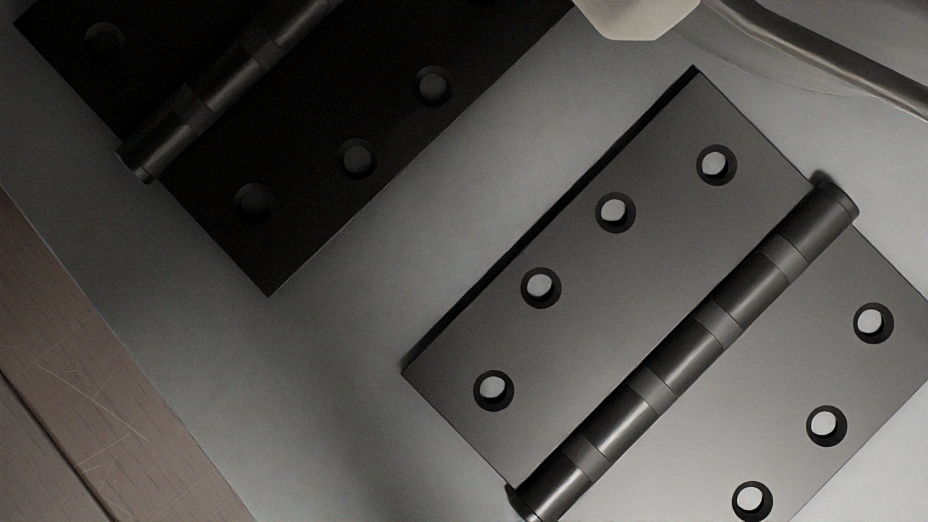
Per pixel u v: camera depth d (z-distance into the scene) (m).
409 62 0.466
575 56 0.472
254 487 0.468
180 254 0.470
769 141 0.464
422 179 0.471
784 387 0.463
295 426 0.468
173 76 0.466
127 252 0.470
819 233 0.457
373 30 0.466
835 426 0.467
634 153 0.464
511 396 0.463
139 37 0.466
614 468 0.462
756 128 0.464
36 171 0.471
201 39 0.466
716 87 0.471
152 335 0.469
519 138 0.471
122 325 0.470
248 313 0.469
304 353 0.469
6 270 0.691
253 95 0.466
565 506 0.456
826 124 0.470
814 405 0.463
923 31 0.269
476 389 0.463
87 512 0.687
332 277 0.470
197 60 0.466
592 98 0.471
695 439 0.462
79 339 0.690
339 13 0.466
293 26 0.460
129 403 0.689
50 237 0.471
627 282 0.463
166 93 0.466
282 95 0.466
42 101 0.472
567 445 0.458
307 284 0.470
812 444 0.462
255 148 0.465
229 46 0.461
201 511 0.687
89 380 0.689
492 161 0.471
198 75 0.461
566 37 0.472
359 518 0.467
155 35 0.466
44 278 0.691
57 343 0.690
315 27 0.468
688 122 0.464
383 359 0.469
